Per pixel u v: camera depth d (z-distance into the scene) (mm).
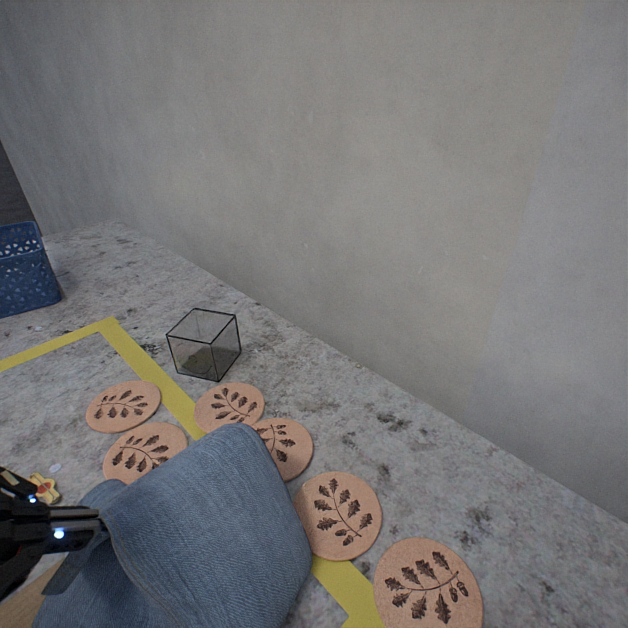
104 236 1080
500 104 460
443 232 583
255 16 664
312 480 453
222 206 997
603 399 518
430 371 720
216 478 358
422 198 584
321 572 377
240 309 768
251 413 538
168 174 1134
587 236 453
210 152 933
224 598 308
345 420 534
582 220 450
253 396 565
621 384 494
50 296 776
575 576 374
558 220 467
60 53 1327
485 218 529
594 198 433
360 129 610
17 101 1974
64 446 500
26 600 355
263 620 312
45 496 440
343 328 852
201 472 357
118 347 669
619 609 352
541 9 398
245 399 560
